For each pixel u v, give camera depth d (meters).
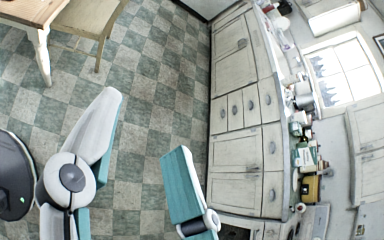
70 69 0.917
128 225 0.941
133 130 1.193
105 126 0.058
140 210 1.047
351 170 0.827
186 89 1.683
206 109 1.821
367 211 0.561
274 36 1.630
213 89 1.738
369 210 0.546
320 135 1.218
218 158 1.420
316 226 0.873
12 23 0.233
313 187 0.906
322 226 0.828
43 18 0.275
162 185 1.238
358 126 0.740
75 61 0.951
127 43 1.308
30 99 0.666
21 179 0.396
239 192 1.140
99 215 0.828
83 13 0.632
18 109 0.585
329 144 1.119
